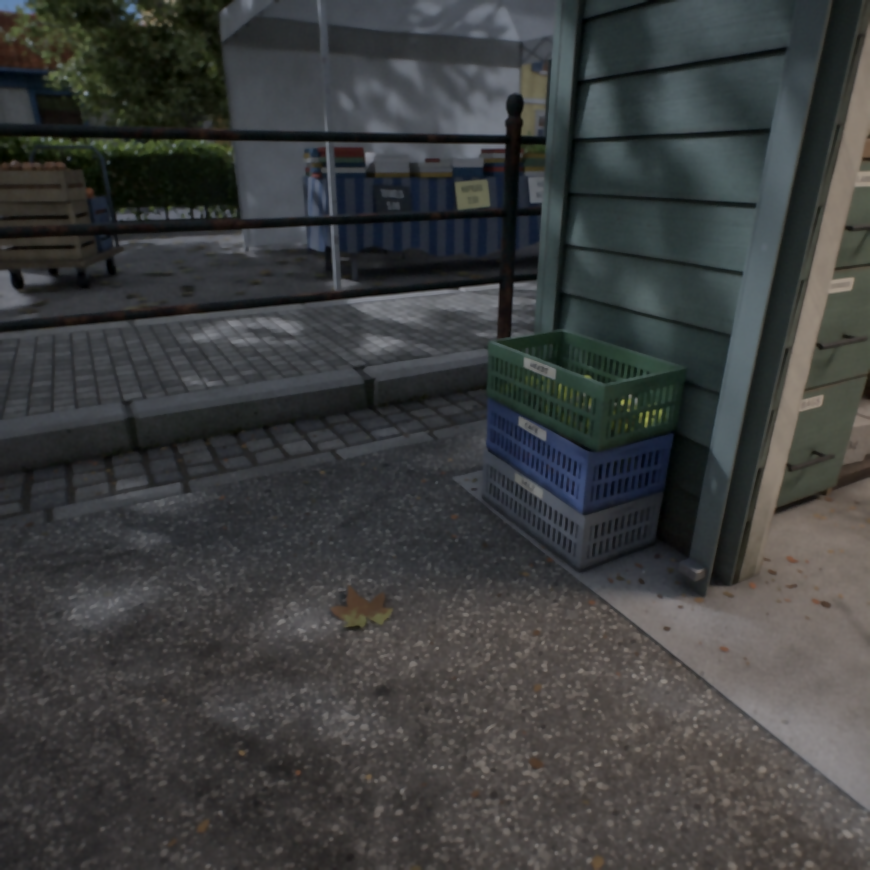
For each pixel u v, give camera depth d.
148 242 7.414
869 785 0.951
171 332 3.044
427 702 1.102
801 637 1.245
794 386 1.243
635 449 1.378
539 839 0.879
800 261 1.126
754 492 1.311
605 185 1.507
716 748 1.016
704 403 1.381
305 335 2.989
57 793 0.945
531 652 1.214
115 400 2.169
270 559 1.501
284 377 2.402
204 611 1.327
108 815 0.913
